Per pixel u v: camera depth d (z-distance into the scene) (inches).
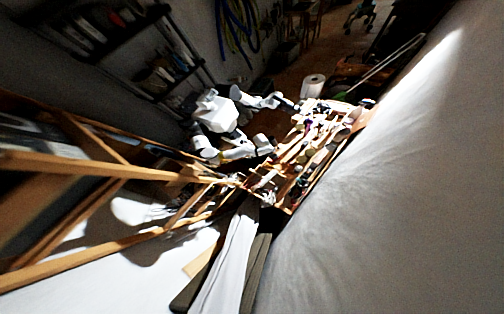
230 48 70.84
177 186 40.66
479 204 4.82
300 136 43.91
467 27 19.11
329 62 100.18
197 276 22.42
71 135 21.14
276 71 106.63
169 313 17.22
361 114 43.04
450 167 6.80
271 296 14.36
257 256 27.19
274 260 23.10
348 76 61.65
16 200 9.93
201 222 41.22
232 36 68.40
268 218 50.66
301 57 109.63
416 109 15.35
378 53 55.92
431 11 58.90
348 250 9.17
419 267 5.13
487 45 11.39
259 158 73.38
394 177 10.16
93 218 24.99
